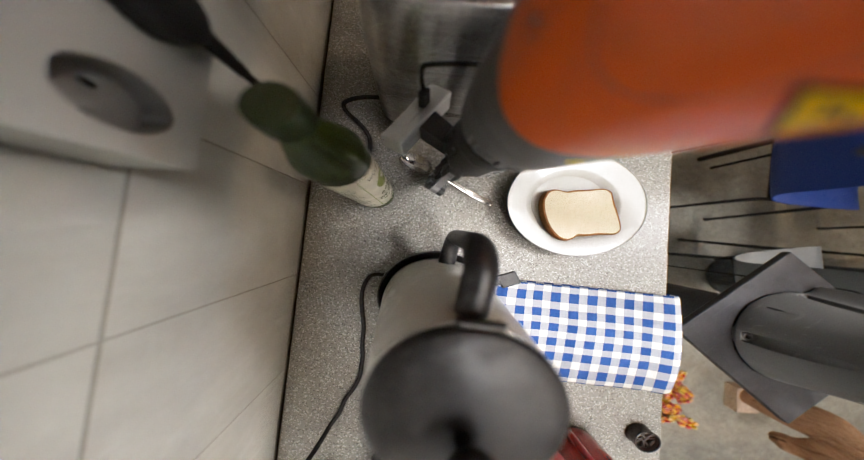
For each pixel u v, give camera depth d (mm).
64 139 81
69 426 117
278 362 301
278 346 298
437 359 107
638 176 337
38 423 107
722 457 1174
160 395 159
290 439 316
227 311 210
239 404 237
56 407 112
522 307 315
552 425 106
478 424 103
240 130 205
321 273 328
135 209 135
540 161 113
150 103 111
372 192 223
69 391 116
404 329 127
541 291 323
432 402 104
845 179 623
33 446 106
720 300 414
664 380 311
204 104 128
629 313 320
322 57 339
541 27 59
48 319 107
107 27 88
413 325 127
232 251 209
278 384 306
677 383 1161
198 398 189
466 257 134
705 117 51
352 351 322
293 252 312
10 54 68
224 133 189
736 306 413
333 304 326
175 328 165
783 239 1235
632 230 312
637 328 317
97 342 125
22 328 100
